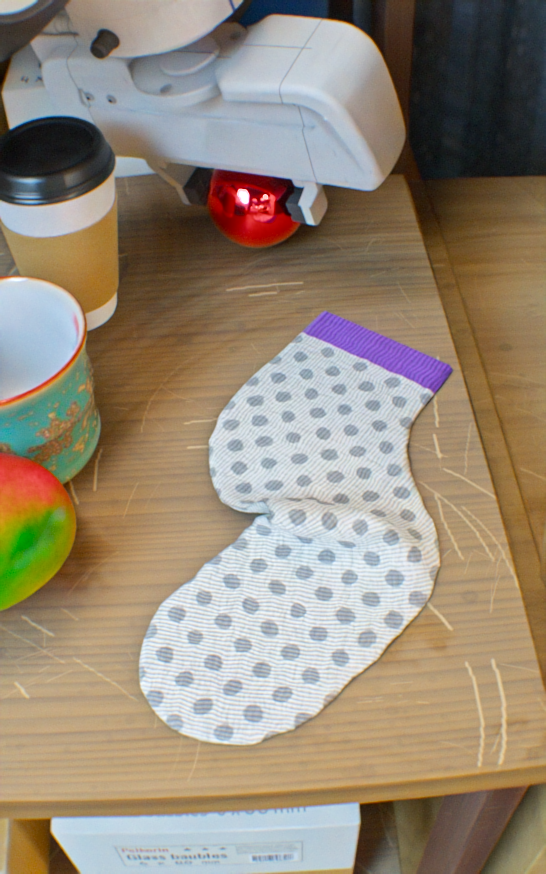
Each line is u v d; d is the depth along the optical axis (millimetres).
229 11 401
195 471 447
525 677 369
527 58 946
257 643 380
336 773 345
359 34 420
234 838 546
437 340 504
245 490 432
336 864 597
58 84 490
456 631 385
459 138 1003
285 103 428
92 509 433
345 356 492
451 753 348
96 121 507
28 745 354
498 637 382
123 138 510
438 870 529
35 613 396
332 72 409
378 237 568
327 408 467
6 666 378
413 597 392
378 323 514
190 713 359
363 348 496
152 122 487
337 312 521
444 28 918
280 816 541
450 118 993
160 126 487
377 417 462
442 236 702
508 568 405
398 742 352
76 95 493
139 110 486
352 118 415
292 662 374
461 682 369
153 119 484
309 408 467
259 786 342
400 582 395
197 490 439
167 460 452
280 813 542
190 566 411
